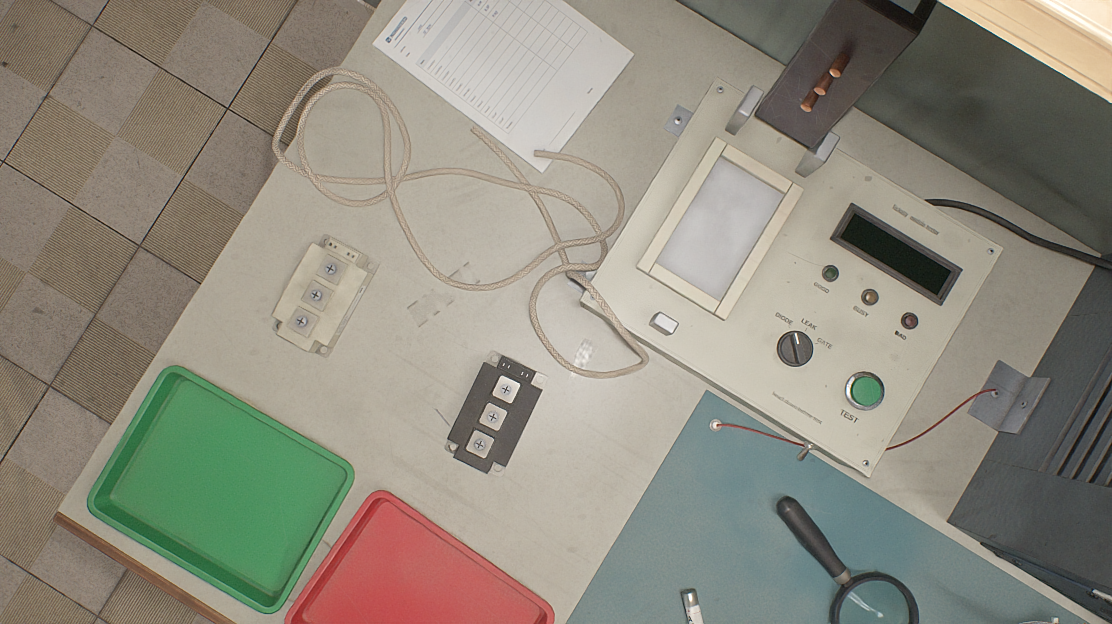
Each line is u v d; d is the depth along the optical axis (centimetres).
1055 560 67.2
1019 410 84.2
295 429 86.5
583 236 87.5
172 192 168.6
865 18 57.3
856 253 78.4
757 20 83.7
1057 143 74.0
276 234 87.5
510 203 87.7
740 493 85.9
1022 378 86.3
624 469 86.2
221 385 86.7
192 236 168.1
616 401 86.6
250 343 86.9
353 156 88.0
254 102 169.5
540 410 86.5
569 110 87.5
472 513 86.0
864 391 77.3
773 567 85.5
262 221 87.6
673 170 79.3
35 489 165.5
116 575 164.6
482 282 87.2
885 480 86.1
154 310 167.3
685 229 78.5
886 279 78.7
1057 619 83.1
